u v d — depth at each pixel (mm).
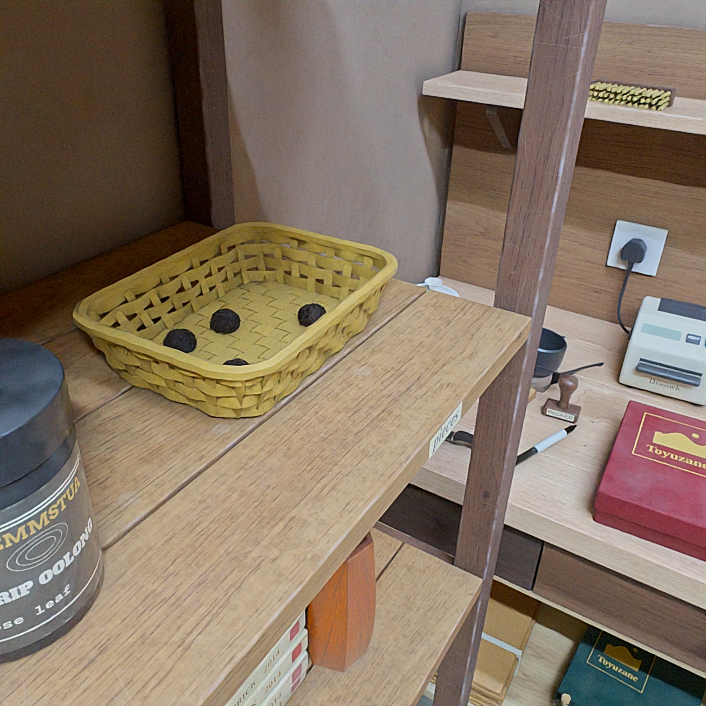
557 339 1167
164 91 717
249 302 608
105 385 497
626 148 1176
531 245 581
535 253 582
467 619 828
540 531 885
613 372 1171
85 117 646
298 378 494
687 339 1062
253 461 430
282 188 944
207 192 756
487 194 1347
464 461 959
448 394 500
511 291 609
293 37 869
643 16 1100
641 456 893
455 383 512
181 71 702
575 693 1281
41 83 598
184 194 786
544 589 970
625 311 1299
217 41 697
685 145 1126
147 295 545
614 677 1311
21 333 557
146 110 704
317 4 891
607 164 1204
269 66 846
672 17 1080
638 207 1207
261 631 325
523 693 1336
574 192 1255
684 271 1212
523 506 885
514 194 569
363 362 534
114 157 688
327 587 615
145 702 293
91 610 332
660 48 1087
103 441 442
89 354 533
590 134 1198
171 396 475
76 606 318
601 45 1130
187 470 421
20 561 283
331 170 1036
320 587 370
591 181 1231
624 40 1109
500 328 588
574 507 886
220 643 319
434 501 1015
